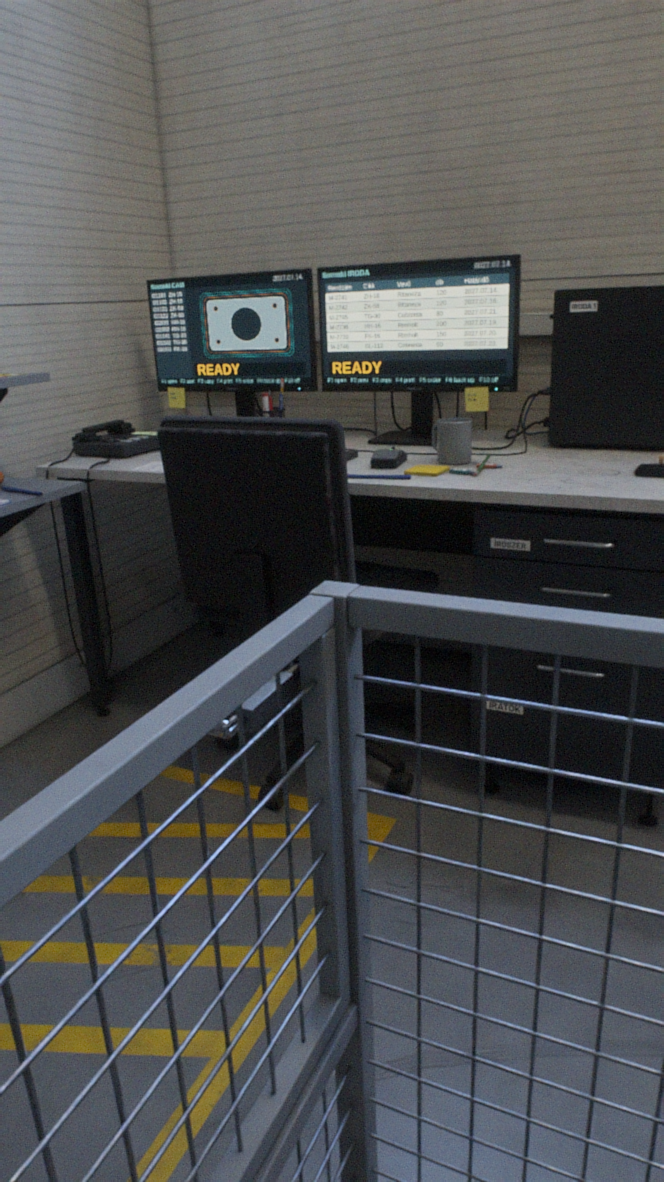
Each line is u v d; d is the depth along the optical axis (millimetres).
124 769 386
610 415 1902
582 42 1984
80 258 2297
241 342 2310
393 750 2103
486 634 552
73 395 2332
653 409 1857
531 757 1777
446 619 561
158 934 444
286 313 2222
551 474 1707
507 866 1652
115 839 1799
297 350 2243
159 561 2790
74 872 376
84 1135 1142
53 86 2135
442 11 2094
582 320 1862
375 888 1610
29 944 1503
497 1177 1060
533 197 2147
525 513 1608
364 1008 728
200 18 2372
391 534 2464
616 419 1899
